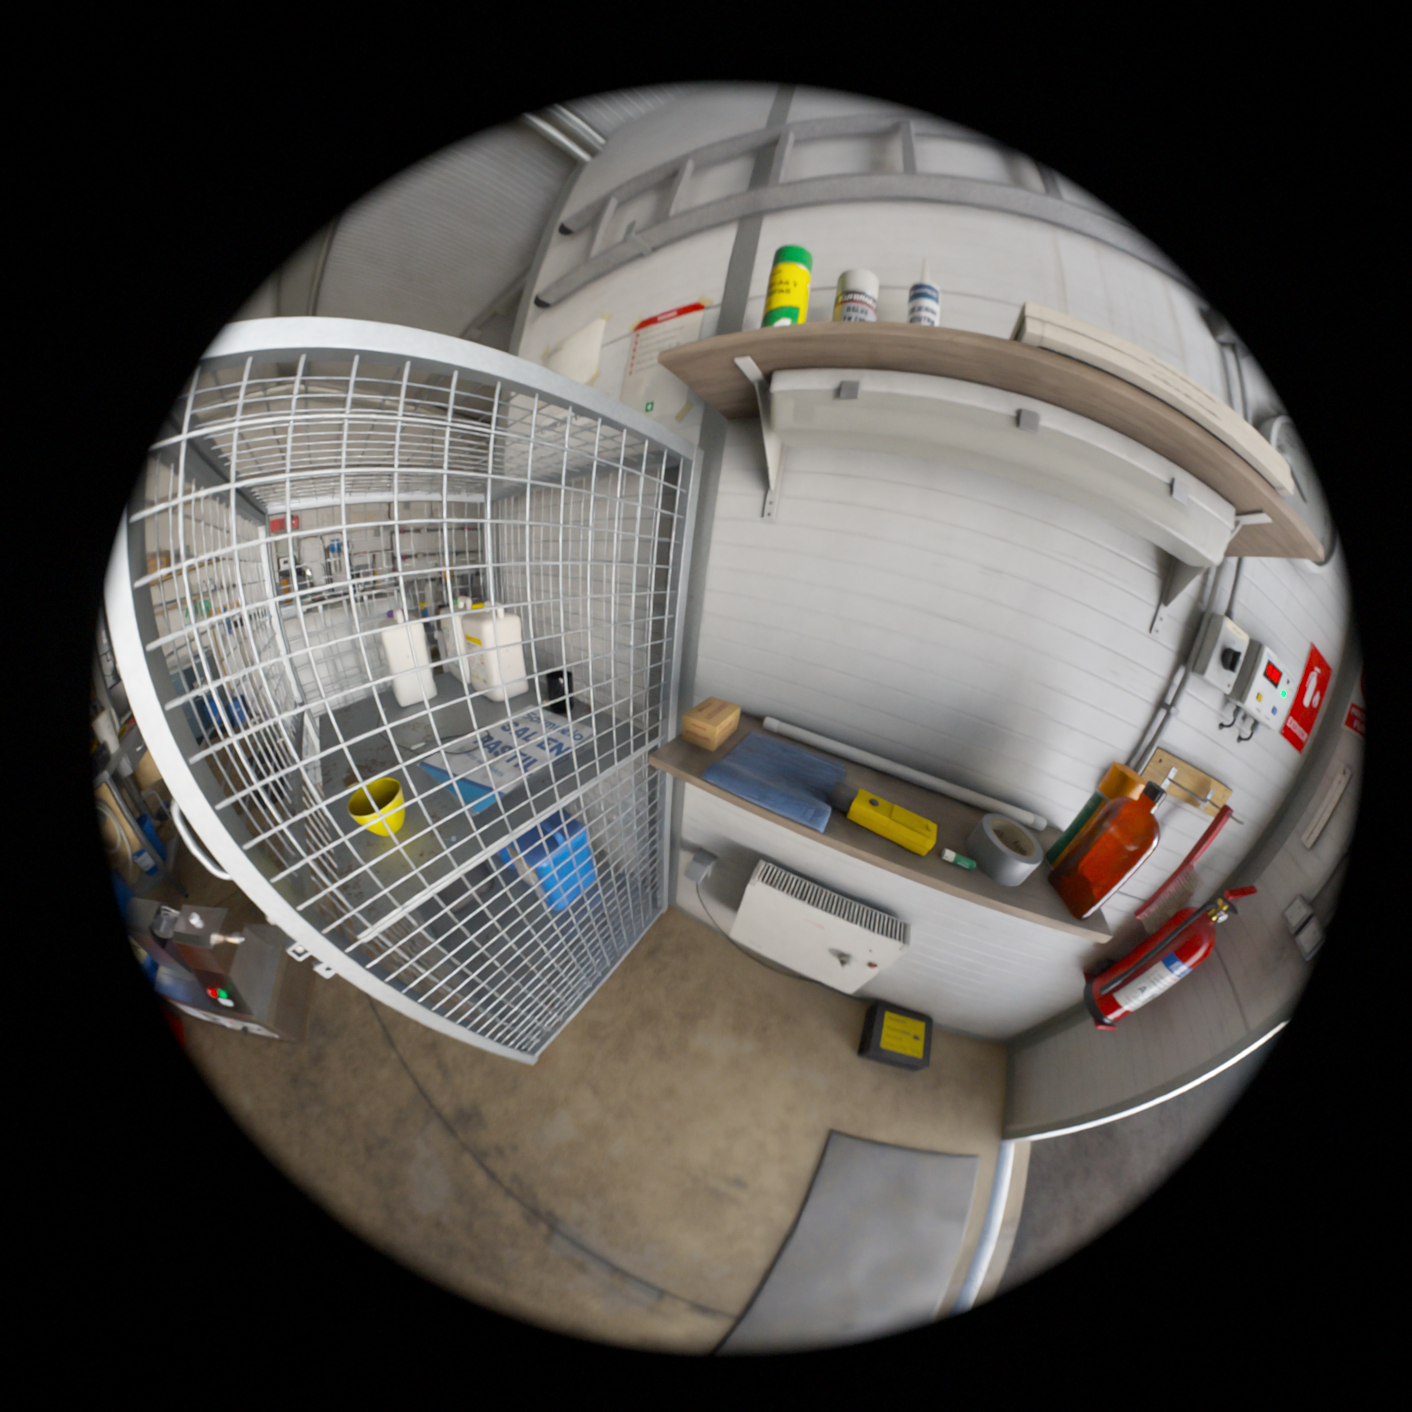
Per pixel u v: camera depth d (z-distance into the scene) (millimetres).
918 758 535
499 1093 453
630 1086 589
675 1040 745
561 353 527
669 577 573
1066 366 102
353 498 446
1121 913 361
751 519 526
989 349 136
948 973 664
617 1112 509
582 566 766
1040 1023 539
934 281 186
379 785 370
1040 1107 307
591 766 628
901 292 223
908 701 511
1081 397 122
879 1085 610
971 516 357
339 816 337
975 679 441
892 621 479
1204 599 168
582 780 584
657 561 653
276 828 122
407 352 93
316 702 156
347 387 97
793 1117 541
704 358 275
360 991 496
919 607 449
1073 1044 382
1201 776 217
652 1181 338
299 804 262
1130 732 310
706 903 1071
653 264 327
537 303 422
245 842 92
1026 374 141
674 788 897
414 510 2494
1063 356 97
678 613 621
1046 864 345
